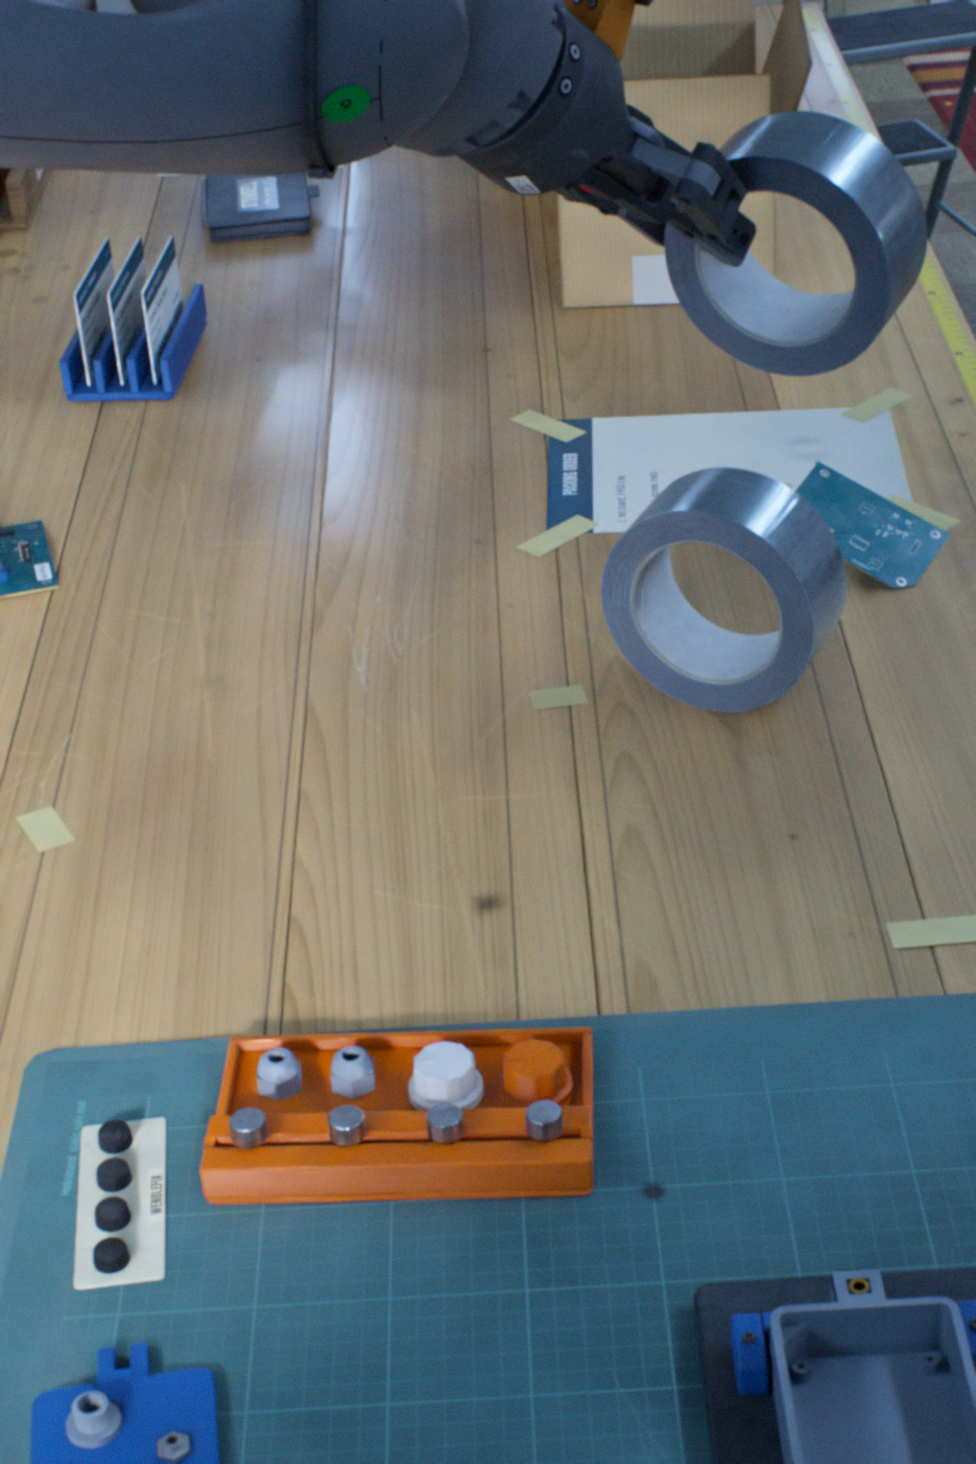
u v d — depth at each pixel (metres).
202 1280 0.902
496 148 0.994
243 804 1.170
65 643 1.311
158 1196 0.940
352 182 1.889
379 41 0.848
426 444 1.491
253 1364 0.866
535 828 1.139
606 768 1.178
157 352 1.577
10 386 1.600
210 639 1.305
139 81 0.841
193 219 1.841
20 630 1.326
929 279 1.660
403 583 1.345
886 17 3.540
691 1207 0.919
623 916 1.078
